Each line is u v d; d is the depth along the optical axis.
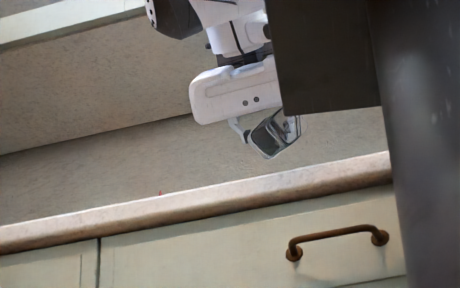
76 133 1.905
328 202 1.070
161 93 1.796
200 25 1.226
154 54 1.693
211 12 1.217
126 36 1.647
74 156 1.909
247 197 1.089
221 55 1.450
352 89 0.963
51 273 1.142
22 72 1.724
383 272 0.999
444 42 0.726
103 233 1.151
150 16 1.228
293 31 0.881
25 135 1.905
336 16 0.864
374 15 0.812
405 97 0.734
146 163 1.839
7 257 1.181
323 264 1.028
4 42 1.653
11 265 1.172
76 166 1.894
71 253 1.151
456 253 0.638
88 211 1.153
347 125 1.731
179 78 1.757
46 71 1.725
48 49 1.670
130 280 1.099
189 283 1.071
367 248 1.020
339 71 0.936
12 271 1.163
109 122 1.875
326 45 0.900
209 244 1.090
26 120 1.859
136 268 1.105
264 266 1.051
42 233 1.159
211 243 1.089
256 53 1.394
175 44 1.671
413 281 0.677
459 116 0.687
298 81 0.949
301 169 1.084
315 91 0.964
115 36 1.646
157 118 1.868
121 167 1.854
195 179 1.780
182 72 1.742
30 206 1.879
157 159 1.835
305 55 0.912
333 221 1.052
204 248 1.089
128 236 1.137
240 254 1.069
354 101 0.981
